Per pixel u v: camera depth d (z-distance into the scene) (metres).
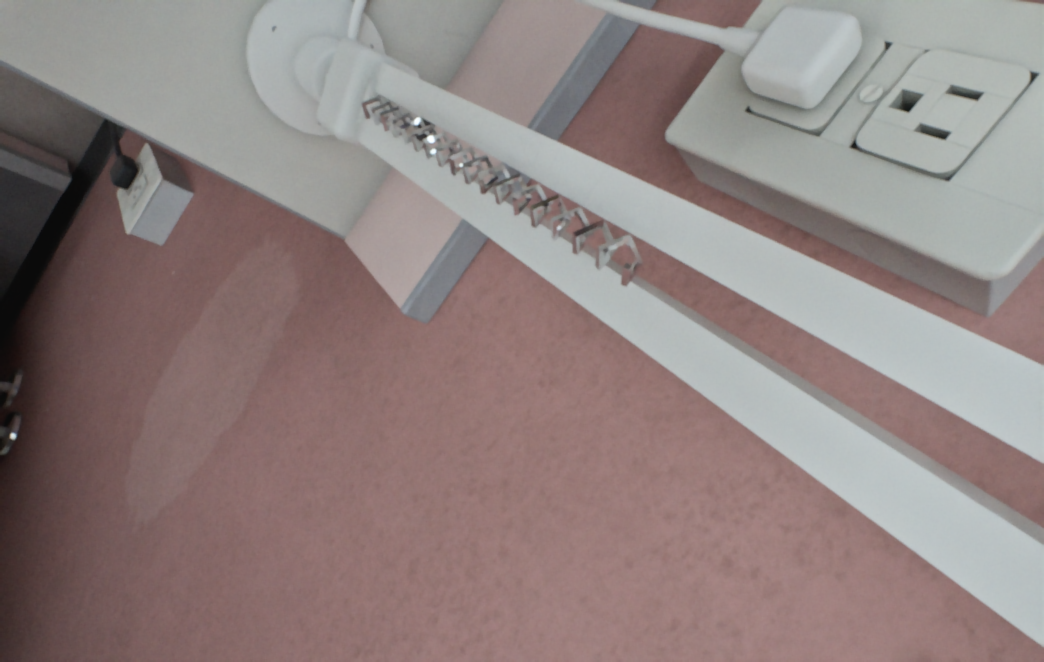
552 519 0.231
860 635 0.162
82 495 0.537
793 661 0.169
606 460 0.225
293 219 0.450
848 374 0.183
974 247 0.143
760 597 0.179
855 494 0.097
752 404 0.111
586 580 0.215
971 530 0.085
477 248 0.302
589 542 0.219
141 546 0.436
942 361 0.089
